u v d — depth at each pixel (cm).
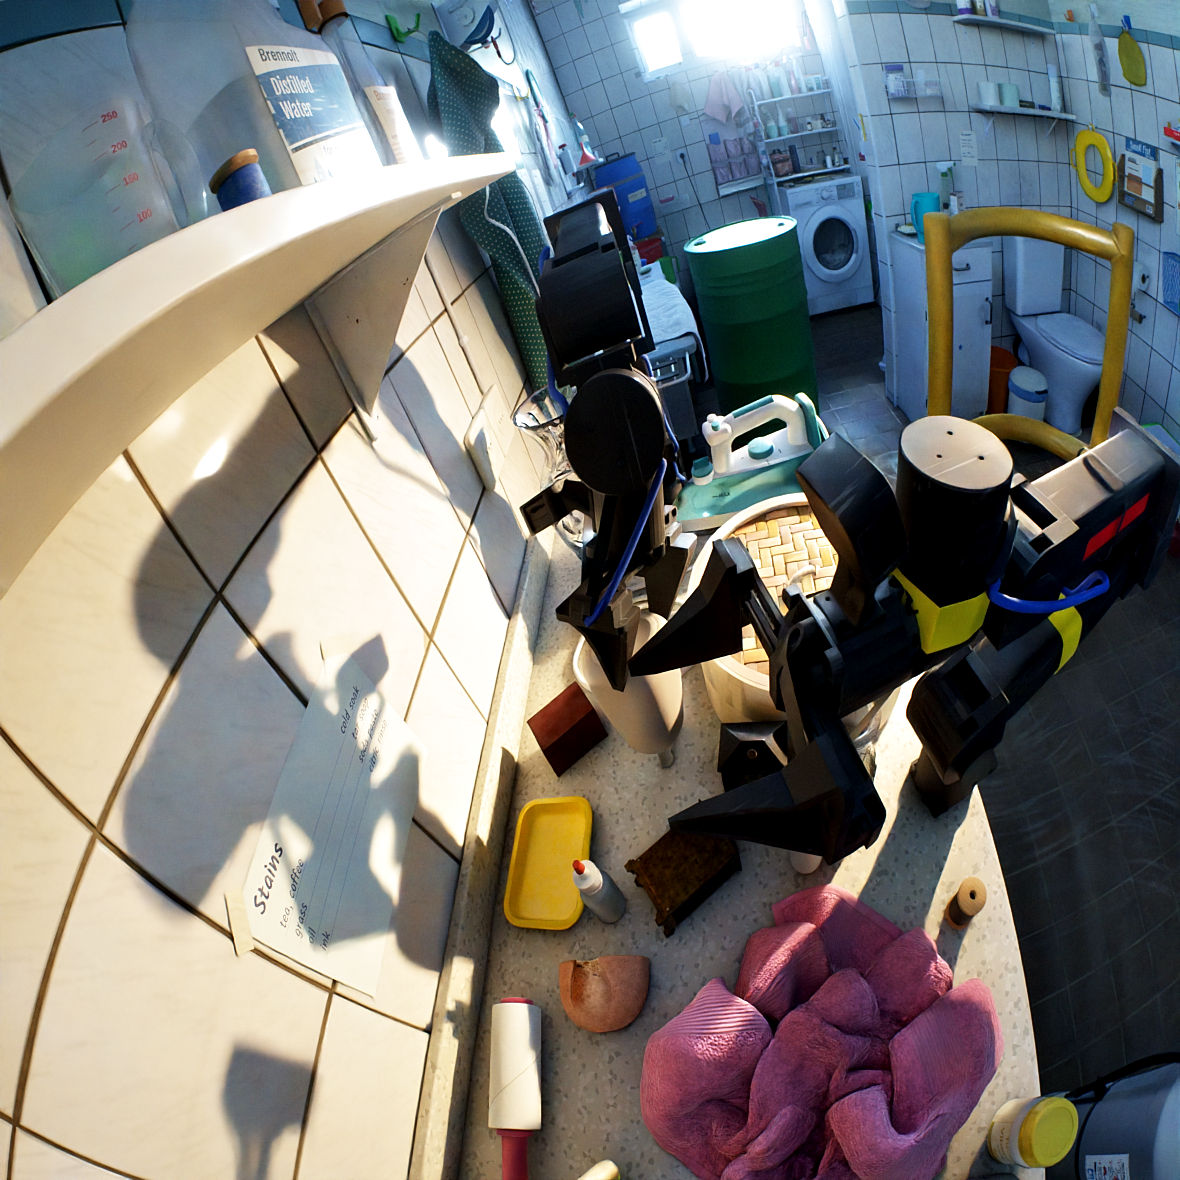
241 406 30.5
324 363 40.2
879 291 291.2
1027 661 27.4
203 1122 15.5
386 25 54.1
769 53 237.0
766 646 26.1
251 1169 16.8
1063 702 99.7
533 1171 30.4
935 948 28.6
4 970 8.2
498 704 60.5
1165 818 60.4
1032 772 95.4
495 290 86.9
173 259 8.5
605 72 263.8
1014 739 103.7
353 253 29.7
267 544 32.1
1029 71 93.7
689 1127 27.9
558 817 53.7
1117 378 78.9
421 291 59.5
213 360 23.8
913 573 21.0
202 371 23.7
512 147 117.5
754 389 222.0
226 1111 17.3
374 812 38.1
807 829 21.3
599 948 42.9
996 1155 15.7
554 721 56.5
